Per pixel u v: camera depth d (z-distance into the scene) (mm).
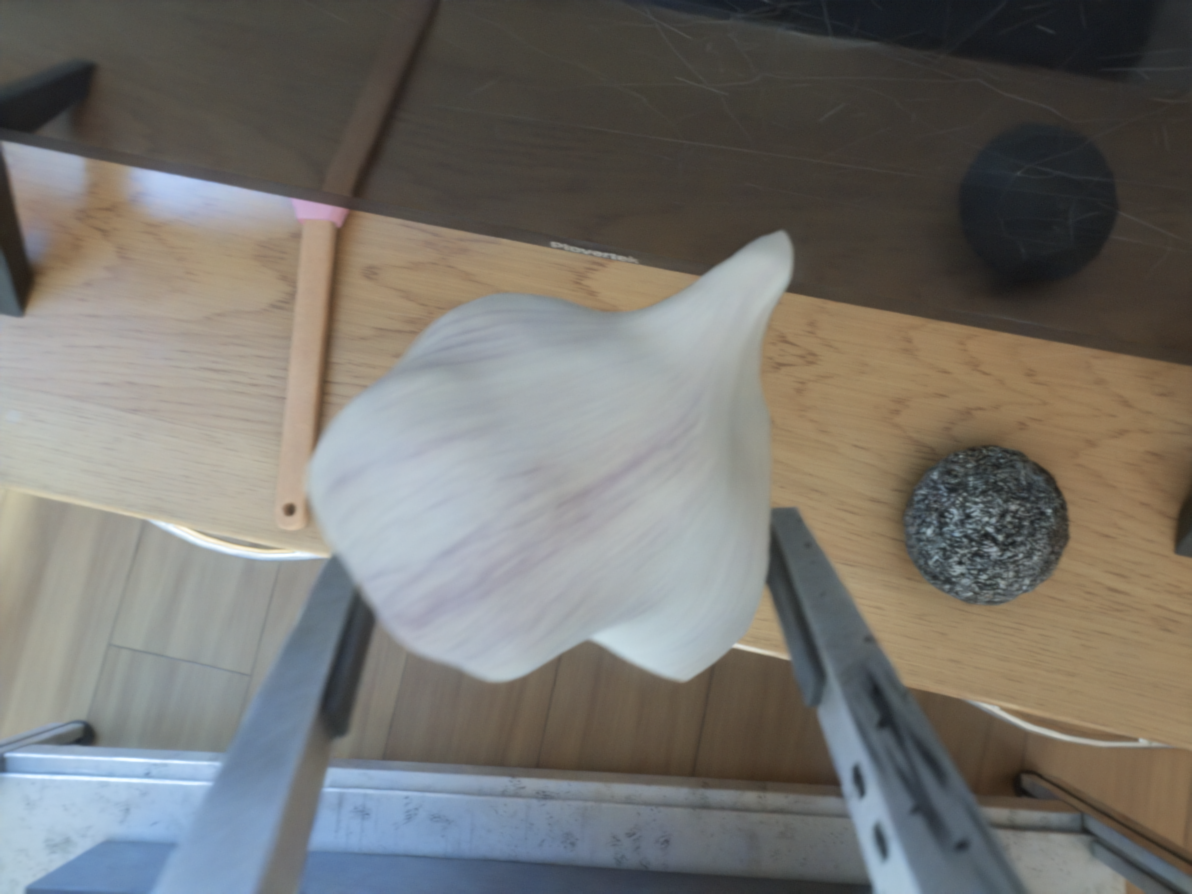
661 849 763
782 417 439
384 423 87
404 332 454
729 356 96
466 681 938
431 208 374
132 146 379
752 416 98
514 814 773
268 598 961
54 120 368
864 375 440
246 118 320
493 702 934
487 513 80
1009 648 419
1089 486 427
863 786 79
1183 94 194
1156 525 423
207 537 533
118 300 464
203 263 464
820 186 275
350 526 87
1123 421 430
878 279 345
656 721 924
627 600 89
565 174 307
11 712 958
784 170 269
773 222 311
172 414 454
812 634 95
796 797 774
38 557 979
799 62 211
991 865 70
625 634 98
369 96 279
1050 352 437
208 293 462
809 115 234
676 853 762
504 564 81
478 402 87
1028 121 216
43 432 456
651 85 236
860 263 332
